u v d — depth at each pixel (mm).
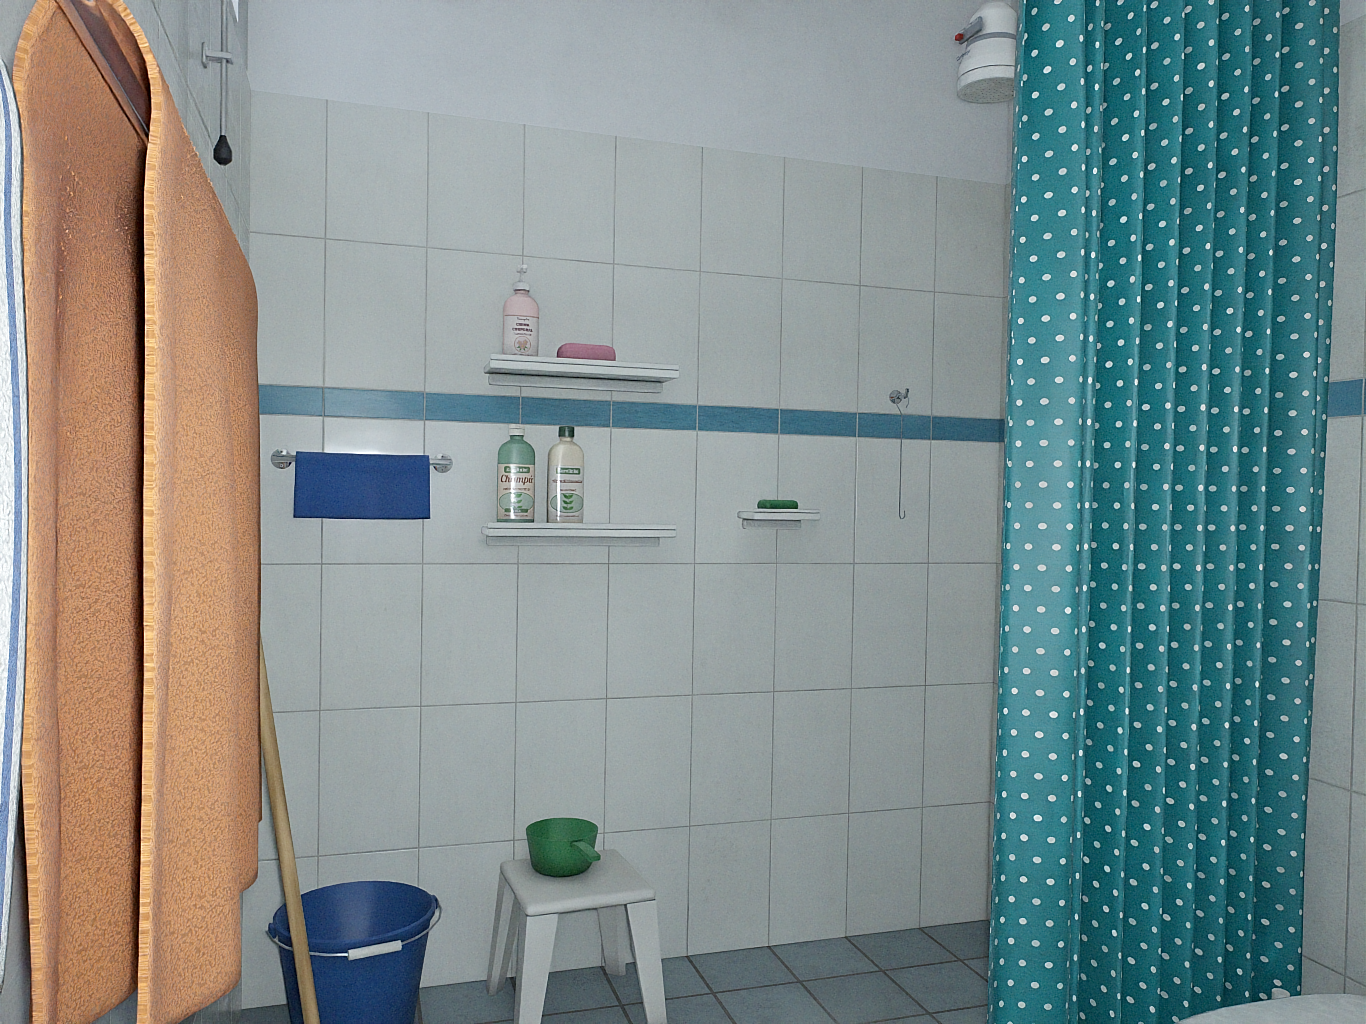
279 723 2099
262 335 2072
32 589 530
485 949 2235
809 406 2431
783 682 2428
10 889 419
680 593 2347
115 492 702
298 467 2025
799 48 2410
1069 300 1482
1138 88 1506
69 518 658
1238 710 1619
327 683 2125
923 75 2508
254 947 2096
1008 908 1501
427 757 2189
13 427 396
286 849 1494
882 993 2213
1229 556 1577
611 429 2290
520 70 2219
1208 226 1547
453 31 2176
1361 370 1653
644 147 2297
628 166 2287
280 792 1491
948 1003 2174
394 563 2159
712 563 2369
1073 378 1480
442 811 2201
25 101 527
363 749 2149
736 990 2214
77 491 665
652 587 2327
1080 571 1506
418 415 2166
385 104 2139
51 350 556
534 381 2207
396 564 2160
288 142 2078
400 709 2170
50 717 554
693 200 2334
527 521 2162
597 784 2301
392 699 2164
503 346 2153
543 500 2249
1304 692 1616
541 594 2253
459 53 2181
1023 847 1498
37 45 532
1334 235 1639
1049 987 1490
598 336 2276
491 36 2199
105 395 691
